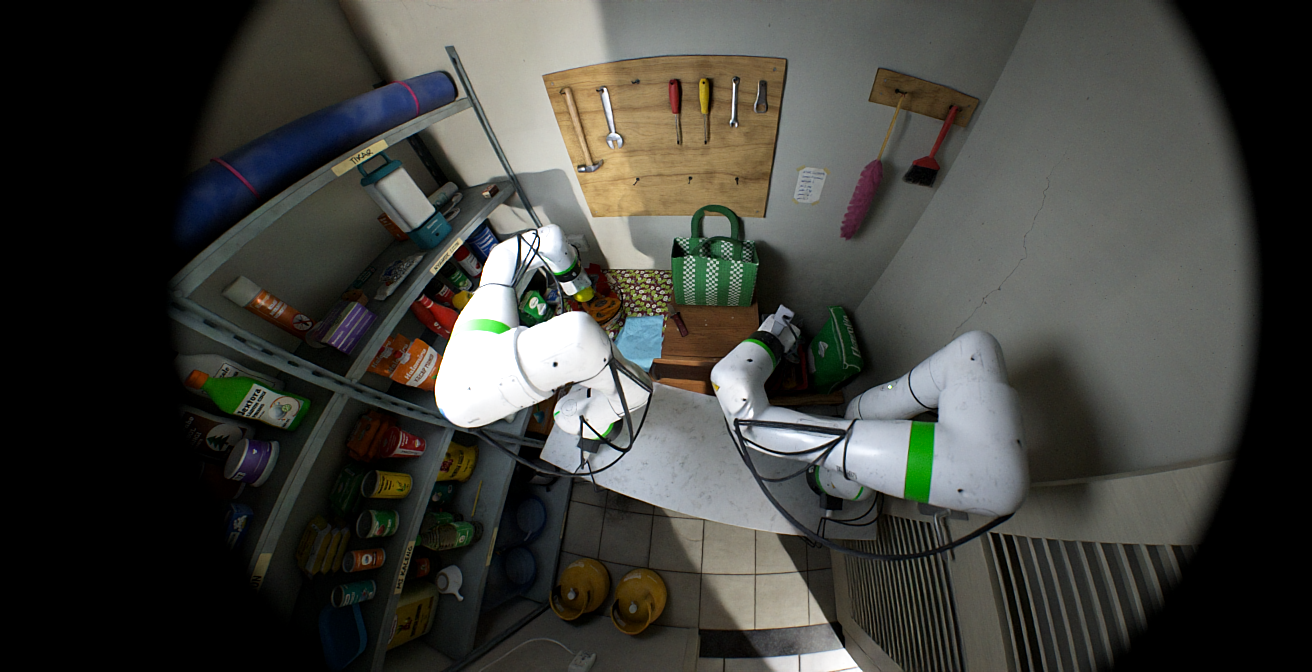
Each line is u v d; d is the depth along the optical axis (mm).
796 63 541
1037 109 364
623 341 974
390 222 525
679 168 811
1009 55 386
